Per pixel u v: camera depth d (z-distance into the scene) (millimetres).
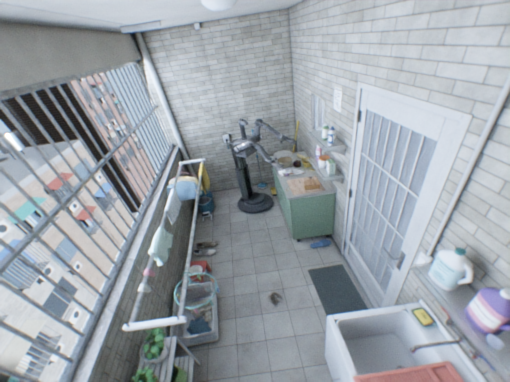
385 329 1585
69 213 1414
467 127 942
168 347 1659
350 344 1591
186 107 3462
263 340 2165
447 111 1015
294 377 1904
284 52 3138
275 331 2215
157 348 1443
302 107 3185
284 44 3082
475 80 876
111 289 1616
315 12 2132
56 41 1512
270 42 3055
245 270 2839
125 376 1482
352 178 2128
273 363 2004
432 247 1262
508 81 755
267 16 2888
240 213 3770
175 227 2913
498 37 775
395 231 1631
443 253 1045
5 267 996
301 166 3141
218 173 4198
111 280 1636
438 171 1148
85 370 1213
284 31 2996
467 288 1090
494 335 919
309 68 2595
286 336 2166
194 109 3489
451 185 1081
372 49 1437
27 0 870
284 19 2920
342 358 1320
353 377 1207
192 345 2196
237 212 3802
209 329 2274
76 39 1728
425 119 1159
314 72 2472
